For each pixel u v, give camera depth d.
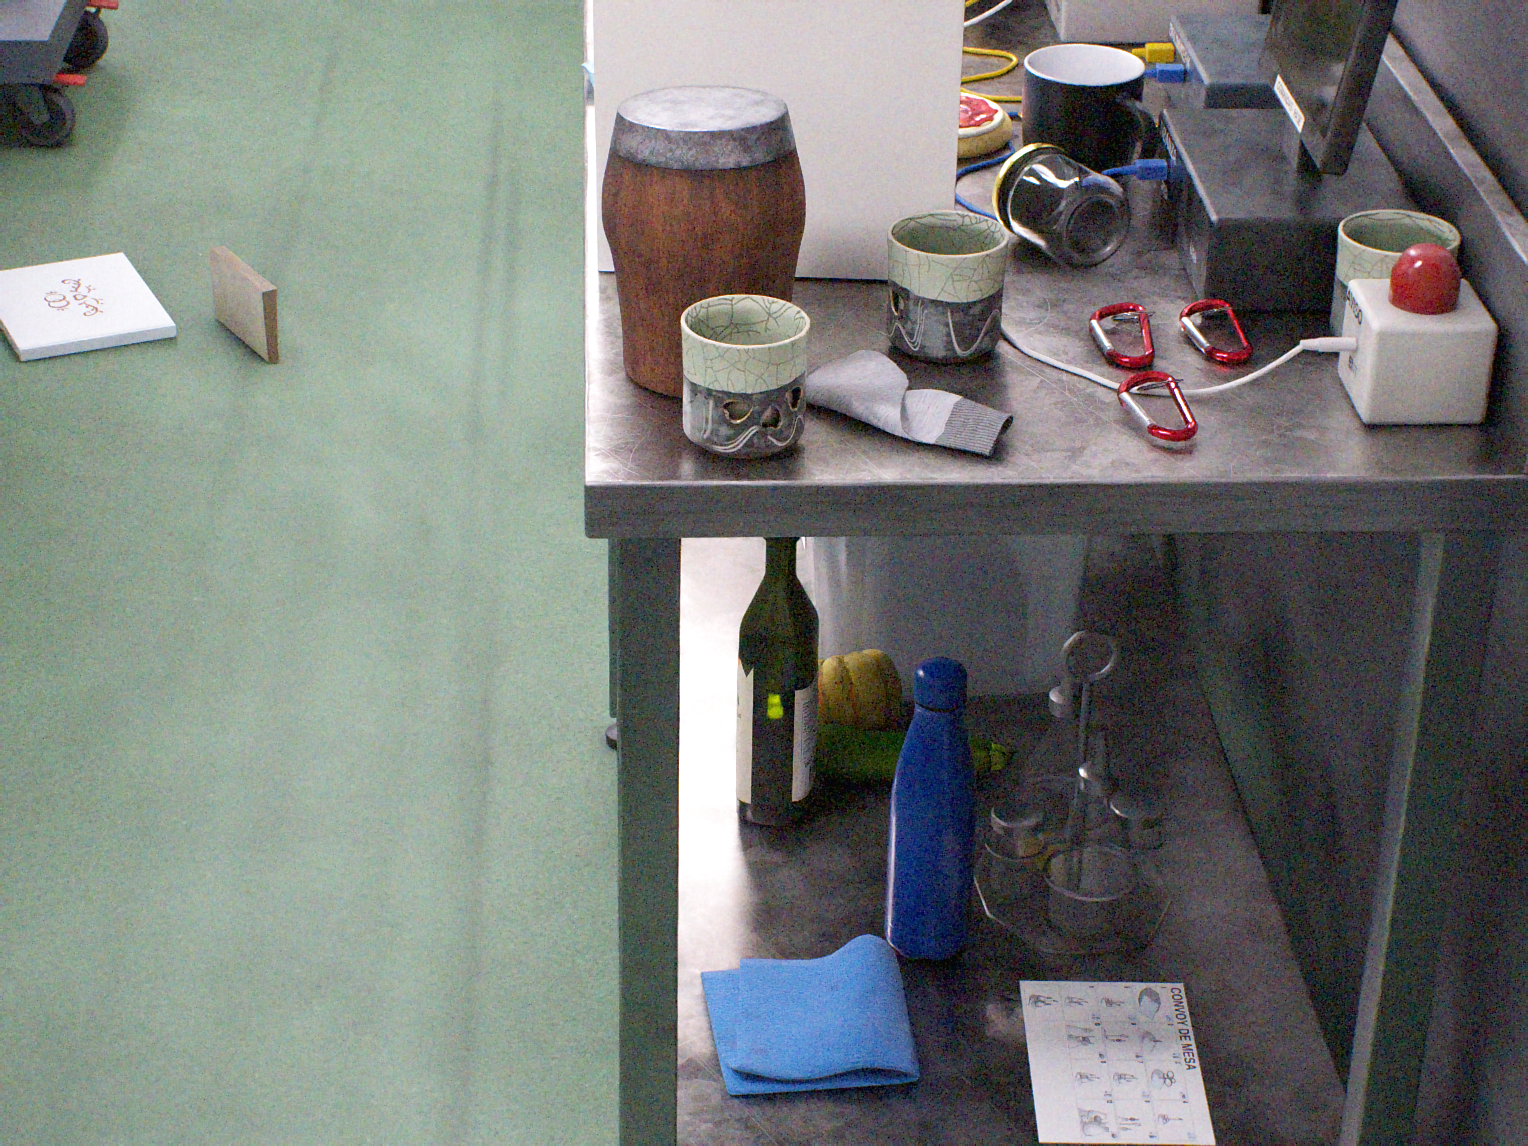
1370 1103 2.142
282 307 4.307
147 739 3.289
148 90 5.084
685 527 1.873
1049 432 1.928
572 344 4.214
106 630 3.494
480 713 3.348
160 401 4.030
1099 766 2.416
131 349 4.173
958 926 2.422
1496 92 2.024
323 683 3.399
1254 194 2.105
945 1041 2.355
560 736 3.309
